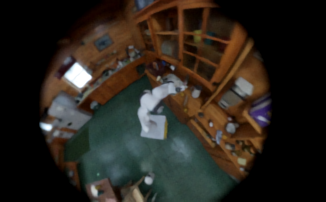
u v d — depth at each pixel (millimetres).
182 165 1211
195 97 965
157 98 506
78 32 910
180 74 1302
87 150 1845
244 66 324
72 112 1755
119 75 2262
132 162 1460
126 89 2832
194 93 915
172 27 549
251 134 335
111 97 2726
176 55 784
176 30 573
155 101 485
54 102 1113
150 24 592
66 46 923
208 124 769
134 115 2129
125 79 2525
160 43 850
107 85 2255
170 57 930
